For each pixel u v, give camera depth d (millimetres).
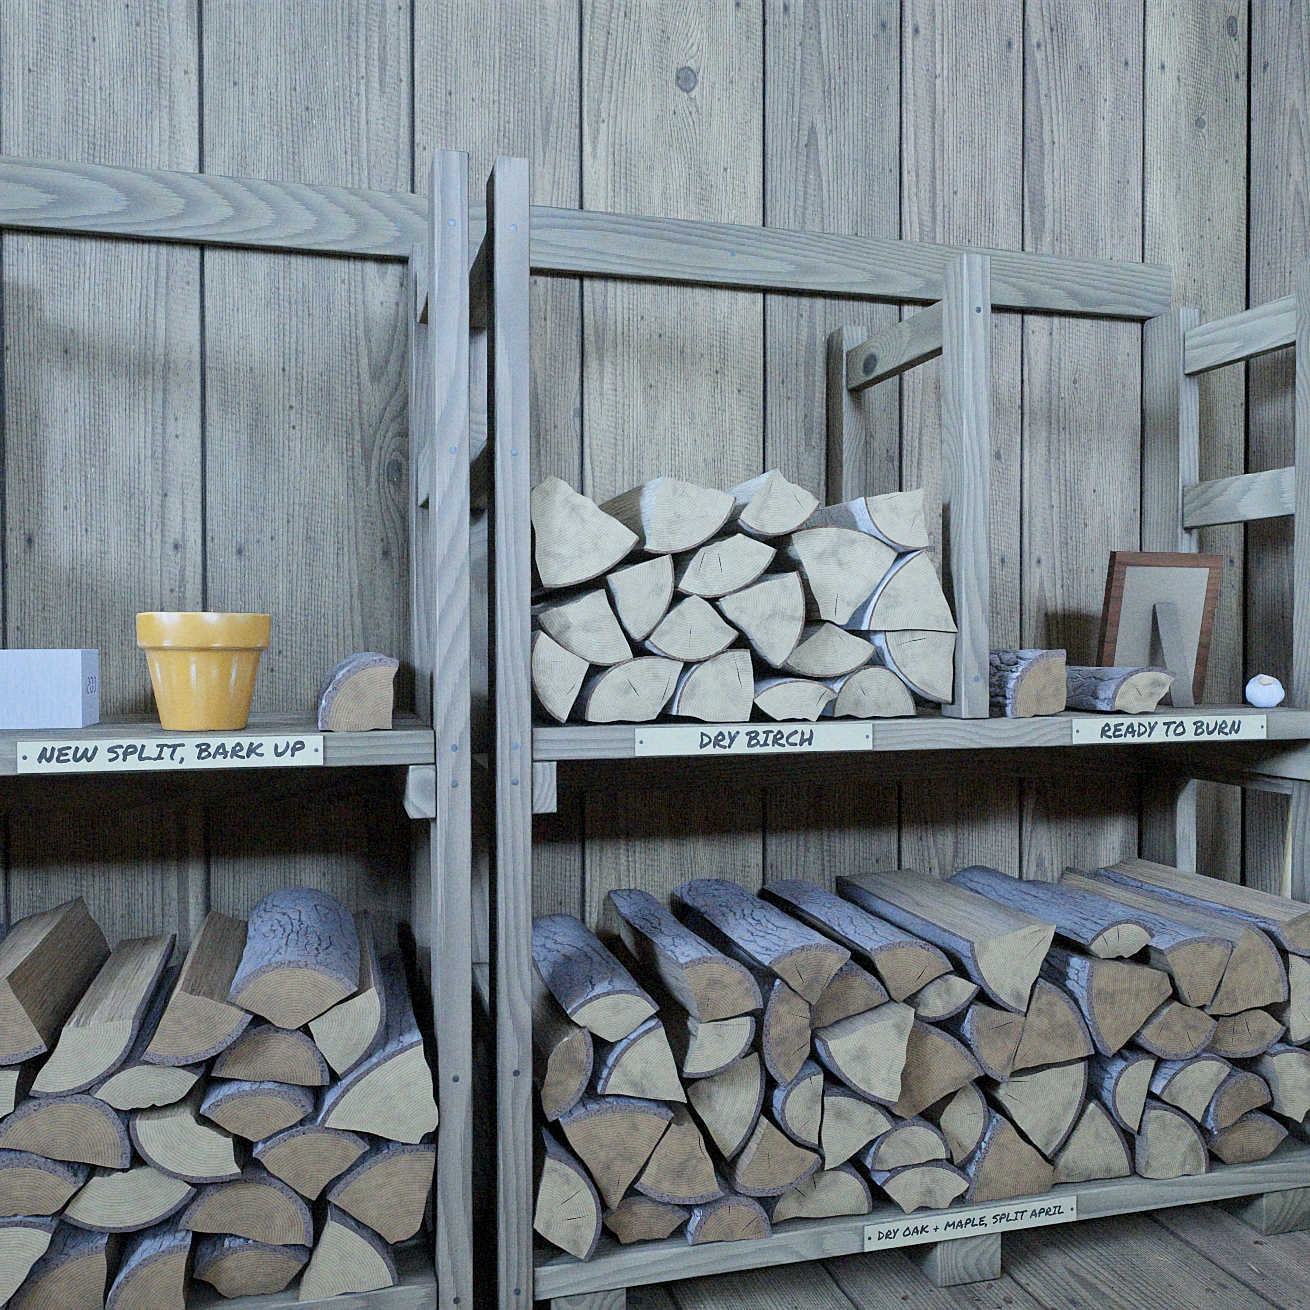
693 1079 1480
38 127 1623
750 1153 1473
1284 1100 1664
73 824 1648
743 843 1907
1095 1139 1611
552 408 1813
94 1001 1350
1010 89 2007
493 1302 1433
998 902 1823
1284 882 1889
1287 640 2055
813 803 1936
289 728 1379
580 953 1595
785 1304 1503
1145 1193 1613
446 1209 1361
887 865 1974
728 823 1899
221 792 1669
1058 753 2018
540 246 1773
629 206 1839
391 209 1715
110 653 1657
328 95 1720
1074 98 2040
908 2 1956
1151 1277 1567
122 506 1657
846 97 1930
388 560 1754
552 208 1776
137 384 1660
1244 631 2164
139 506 1663
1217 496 1914
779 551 1555
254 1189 1326
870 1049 1485
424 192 1758
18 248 1619
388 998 1540
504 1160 1377
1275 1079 1668
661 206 1852
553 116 1806
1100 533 2068
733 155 1882
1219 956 1632
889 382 1959
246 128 1692
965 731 1530
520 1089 1381
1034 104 2020
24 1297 1266
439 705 1349
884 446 1959
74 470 1641
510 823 1372
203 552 1695
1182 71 2095
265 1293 1340
